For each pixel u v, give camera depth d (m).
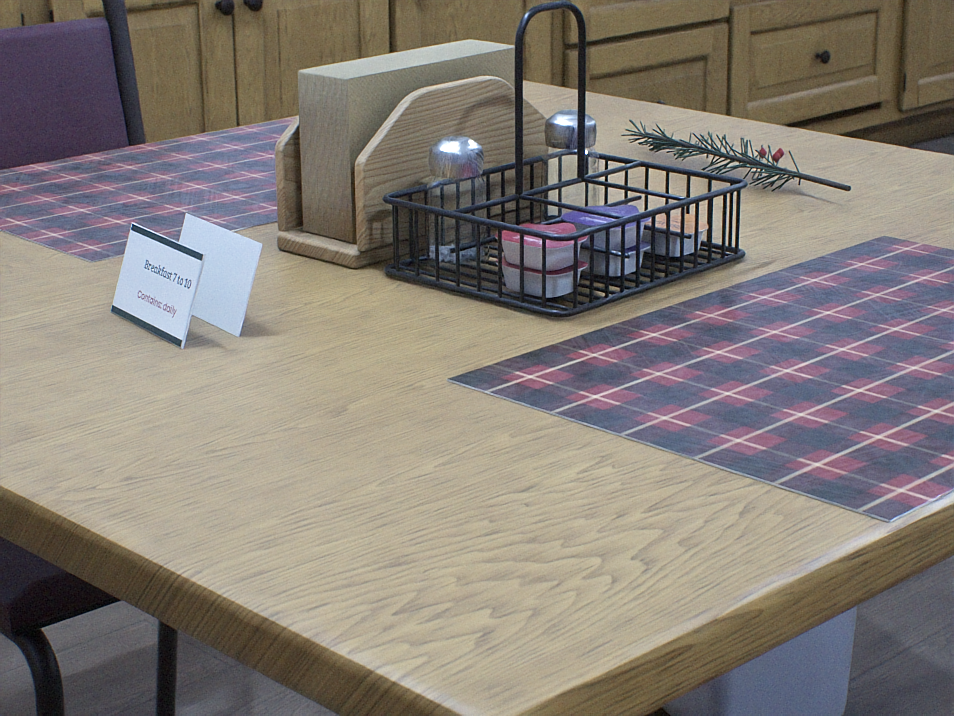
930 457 0.944
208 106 3.424
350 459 0.952
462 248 1.213
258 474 0.934
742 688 2.119
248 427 0.995
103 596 1.563
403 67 1.288
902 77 4.889
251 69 3.469
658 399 1.026
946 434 0.973
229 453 0.961
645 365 1.079
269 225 1.380
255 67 3.474
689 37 4.275
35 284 1.245
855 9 4.673
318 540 0.860
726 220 1.383
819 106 4.658
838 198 1.441
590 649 0.759
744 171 1.526
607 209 1.255
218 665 2.380
